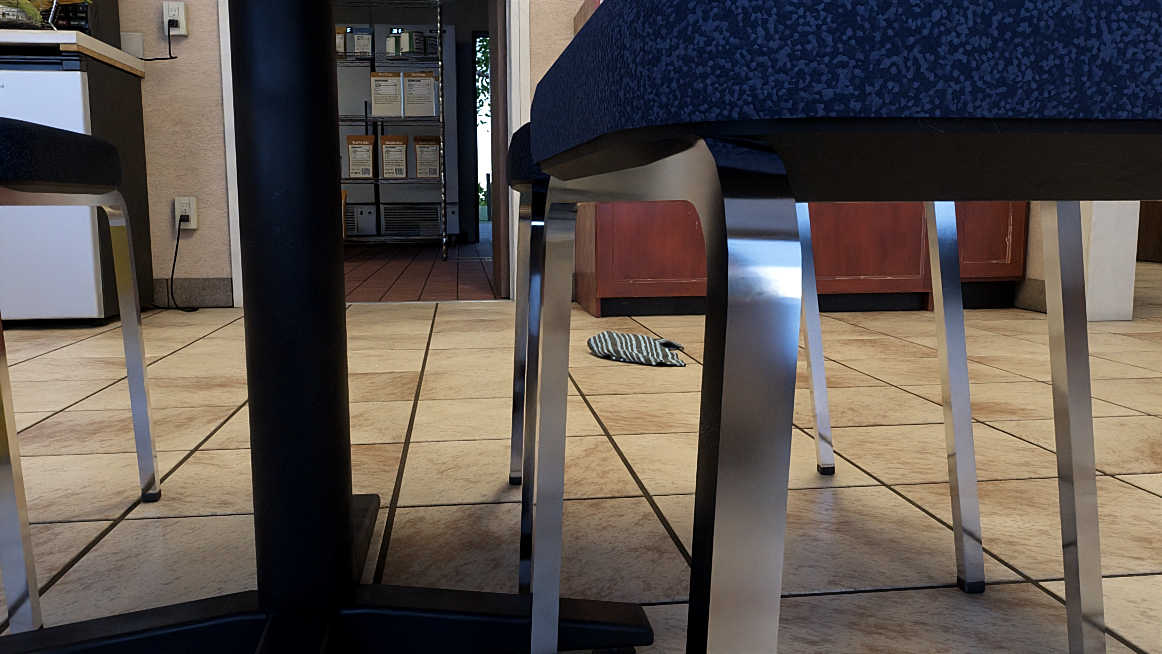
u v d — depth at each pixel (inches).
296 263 26.98
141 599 36.38
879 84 10.05
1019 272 131.47
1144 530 43.50
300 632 27.32
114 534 43.62
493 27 161.12
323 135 27.12
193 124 136.69
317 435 27.81
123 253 46.60
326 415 27.94
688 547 41.61
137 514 46.40
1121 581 37.68
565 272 25.23
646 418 66.76
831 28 9.97
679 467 54.27
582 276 137.62
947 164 11.21
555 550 26.16
